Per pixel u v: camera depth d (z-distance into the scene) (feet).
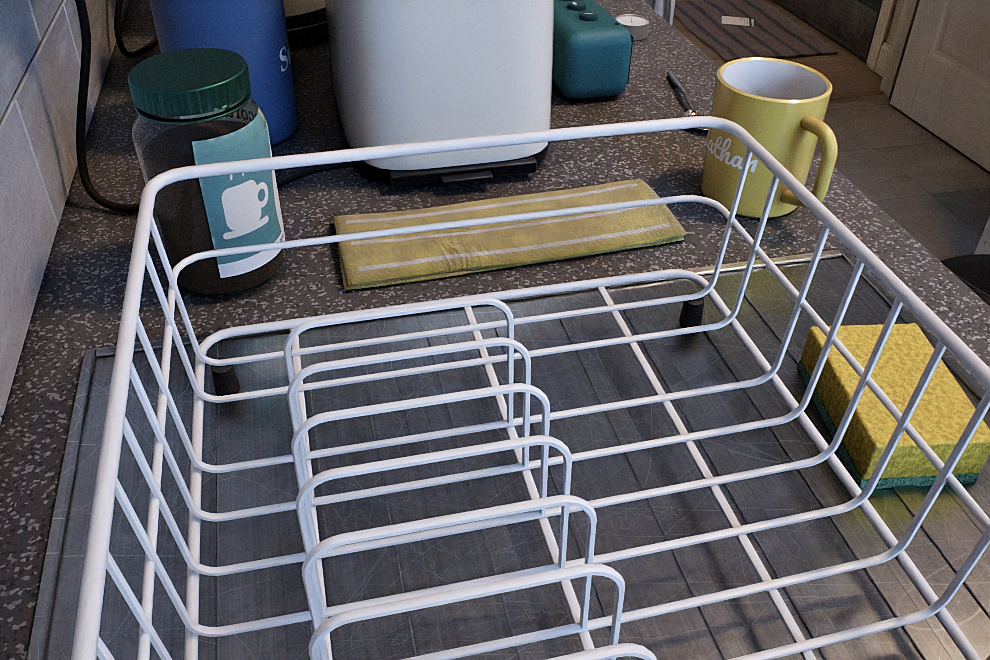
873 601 1.248
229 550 1.309
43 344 1.697
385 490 1.310
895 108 9.867
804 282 1.392
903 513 1.378
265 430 1.511
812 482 1.423
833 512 1.285
